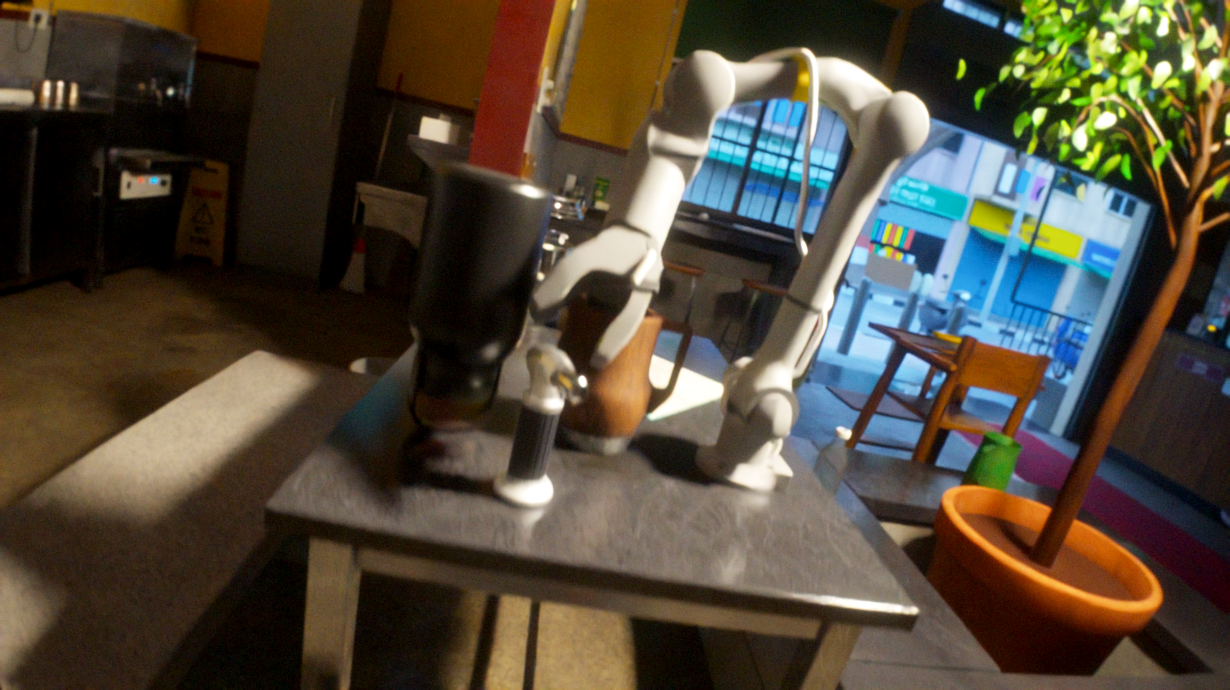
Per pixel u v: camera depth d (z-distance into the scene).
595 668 1.372
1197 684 1.002
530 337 1.136
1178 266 1.092
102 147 2.464
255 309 3.056
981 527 1.405
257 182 3.372
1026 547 1.349
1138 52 0.887
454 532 0.513
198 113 3.677
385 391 0.748
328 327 3.084
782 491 0.752
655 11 3.771
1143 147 1.469
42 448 1.511
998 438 1.803
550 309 0.591
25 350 1.972
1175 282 1.096
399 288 3.872
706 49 3.838
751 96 0.642
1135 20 1.280
